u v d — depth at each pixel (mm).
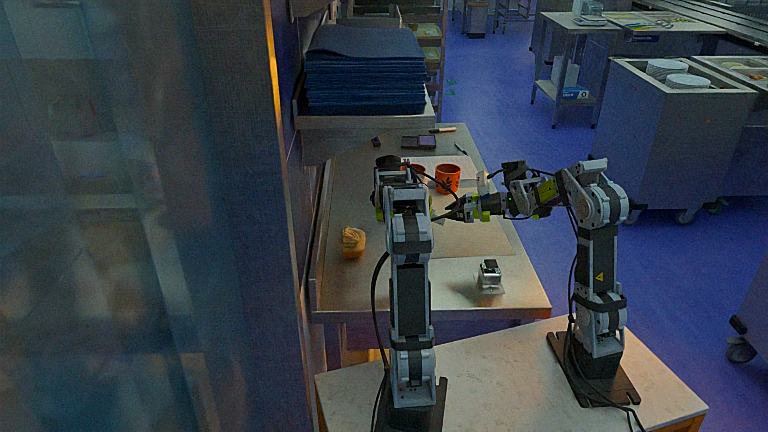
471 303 1300
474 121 4974
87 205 1726
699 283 2821
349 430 1001
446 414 1033
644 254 3057
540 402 1059
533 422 1017
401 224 894
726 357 2354
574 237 3215
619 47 4580
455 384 1098
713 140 2967
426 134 2277
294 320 1053
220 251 961
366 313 1279
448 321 1394
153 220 1745
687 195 3148
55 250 1450
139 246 1469
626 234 3246
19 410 2098
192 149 857
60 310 1244
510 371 1130
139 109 819
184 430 1521
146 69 788
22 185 2087
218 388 1146
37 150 2184
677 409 1045
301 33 1266
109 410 1429
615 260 1052
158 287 1318
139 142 2206
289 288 1011
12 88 2184
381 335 1412
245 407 1181
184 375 1470
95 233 1527
